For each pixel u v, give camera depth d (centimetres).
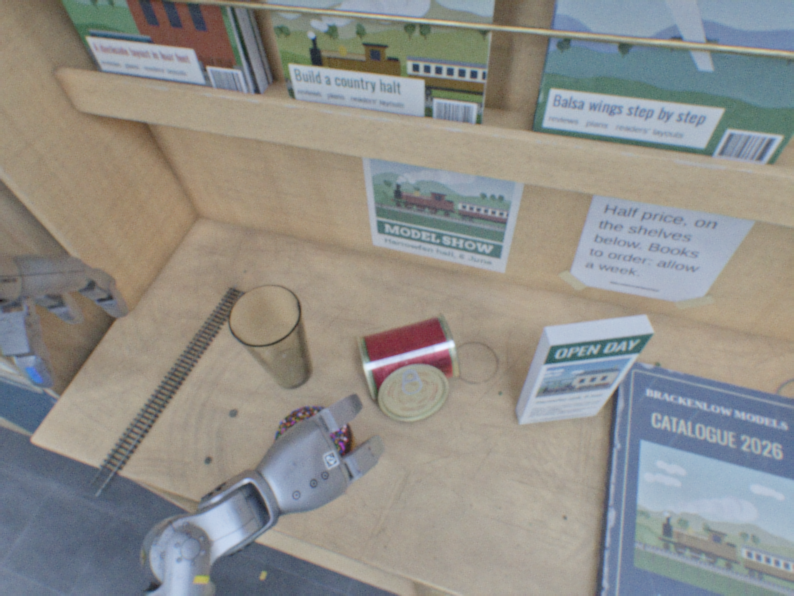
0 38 53.3
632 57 42.2
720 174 43.2
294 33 49.2
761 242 57.9
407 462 64.1
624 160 45.0
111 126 69.2
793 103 41.0
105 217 71.6
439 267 80.8
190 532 42.6
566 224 65.0
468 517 59.9
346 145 54.0
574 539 57.8
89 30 57.5
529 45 48.3
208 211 88.8
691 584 51.8
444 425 66.4
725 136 44.7
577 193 60.5
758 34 38.2
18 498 144.3
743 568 52.2
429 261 80.4
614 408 64.5
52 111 60.6
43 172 61.2
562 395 59.0
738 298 65.9
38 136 59.6
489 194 64.9
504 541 58.2
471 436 65.3
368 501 61.8
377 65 49.0
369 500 61.9
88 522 139.1
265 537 124.1
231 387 71.9
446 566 57.2
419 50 46.5
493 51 49.9
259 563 130.1
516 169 49.5
